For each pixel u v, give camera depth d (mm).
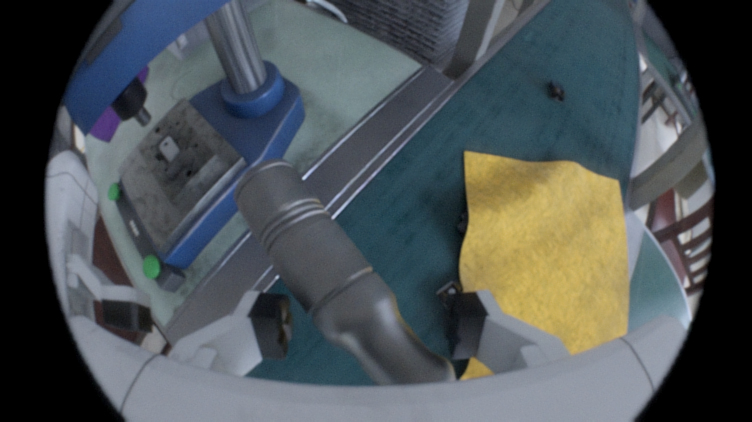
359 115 451
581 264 376
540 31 584
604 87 533
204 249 366
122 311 66
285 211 96
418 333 343
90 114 146
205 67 490
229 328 74
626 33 712
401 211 398
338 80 477
